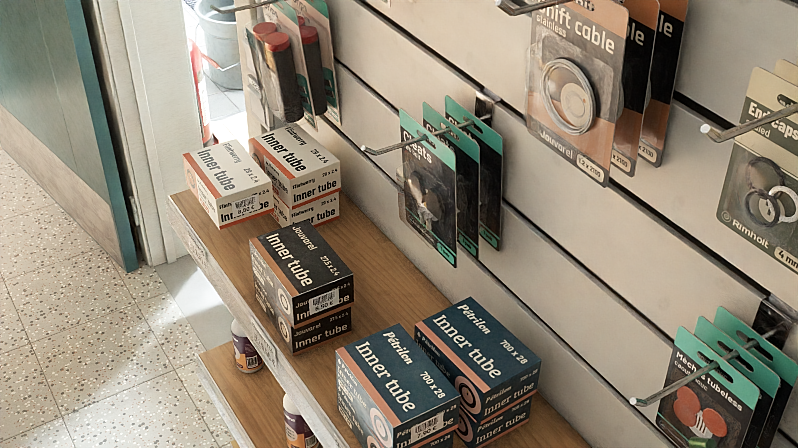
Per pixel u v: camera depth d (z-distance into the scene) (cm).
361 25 99.0
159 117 246.1
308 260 93.6
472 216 85.1
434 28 86.4
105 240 271.3
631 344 76.0
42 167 290.3
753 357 59.3
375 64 99.2
